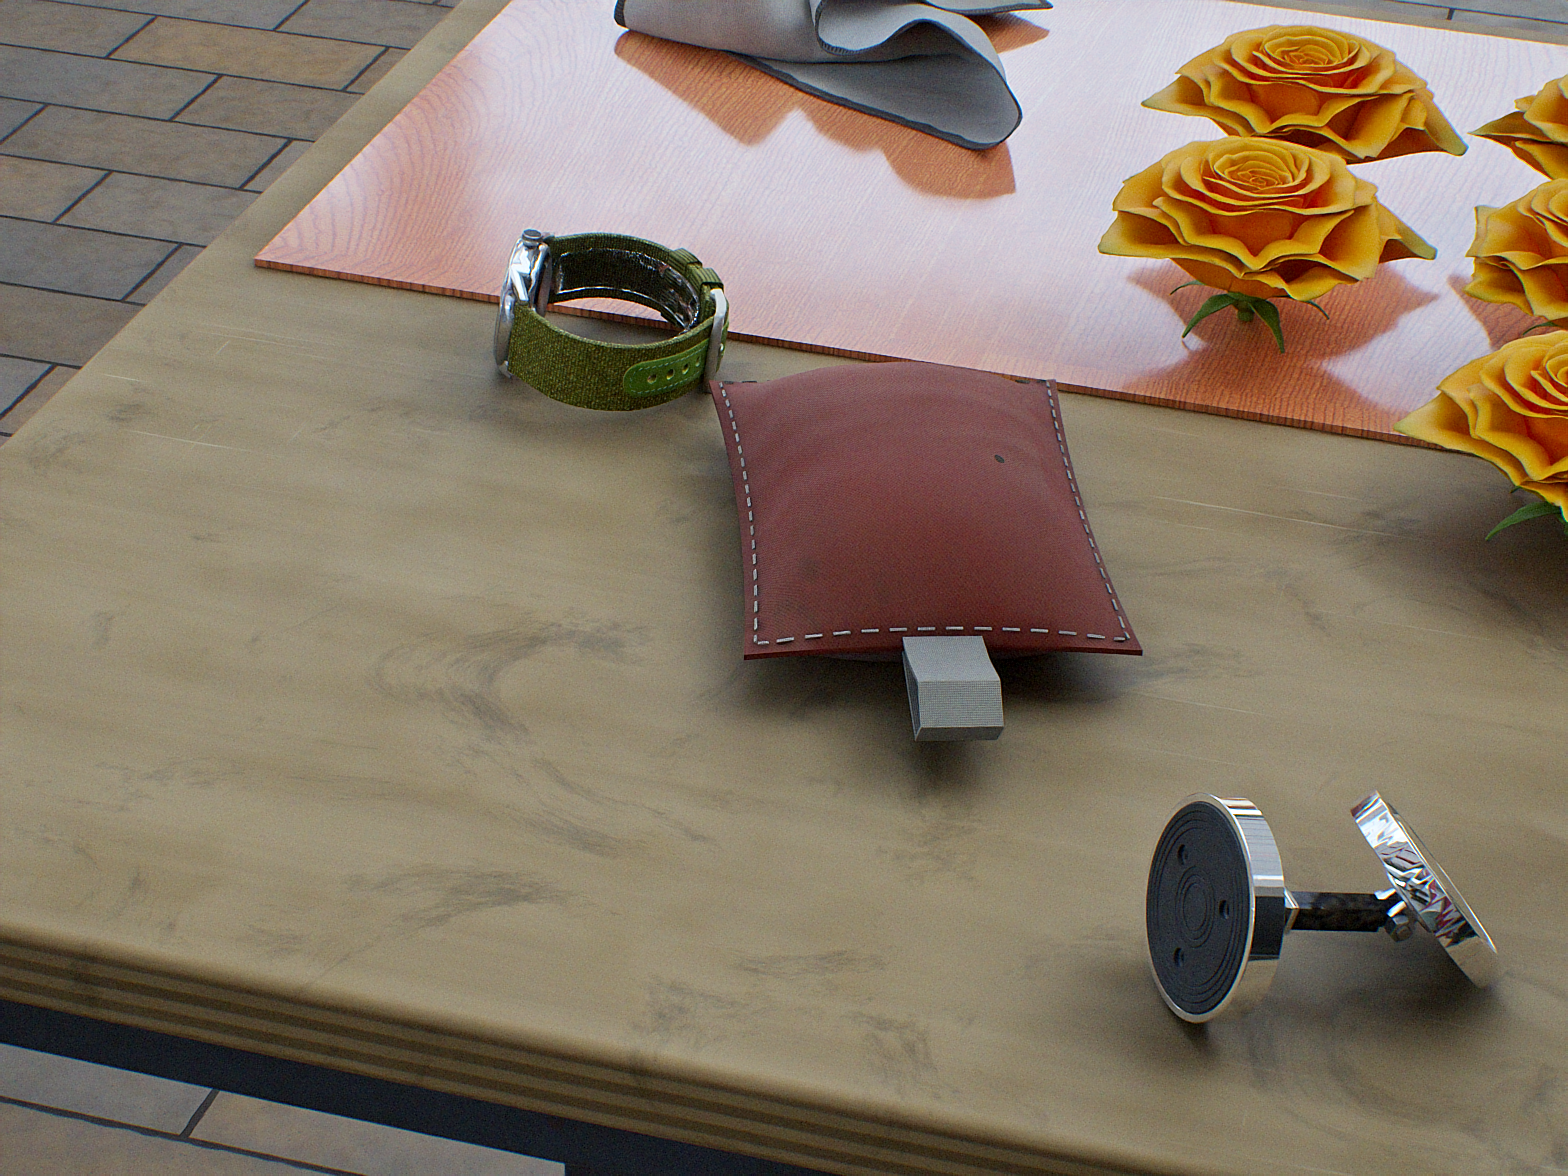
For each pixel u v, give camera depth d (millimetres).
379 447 974
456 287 1060
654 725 853
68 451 966
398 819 814
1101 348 1039
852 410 918
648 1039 745
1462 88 1232
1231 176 1041
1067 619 866
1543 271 1007
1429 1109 733
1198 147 1058
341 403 997
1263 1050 749
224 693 859
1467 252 1025
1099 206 1130
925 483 884
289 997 758
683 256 1030
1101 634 865
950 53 1231
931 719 826
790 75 1216
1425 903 741
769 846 810
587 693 865
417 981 760
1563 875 810
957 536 871
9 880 787
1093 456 984
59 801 816
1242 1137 723
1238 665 888
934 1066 740
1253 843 732
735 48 1224
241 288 1061
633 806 822
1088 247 1102
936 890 797
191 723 847
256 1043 766
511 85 1203
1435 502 968
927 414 914
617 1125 750
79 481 951
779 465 913
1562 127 1096
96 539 924
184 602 897
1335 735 860
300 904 783
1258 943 727
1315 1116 729
